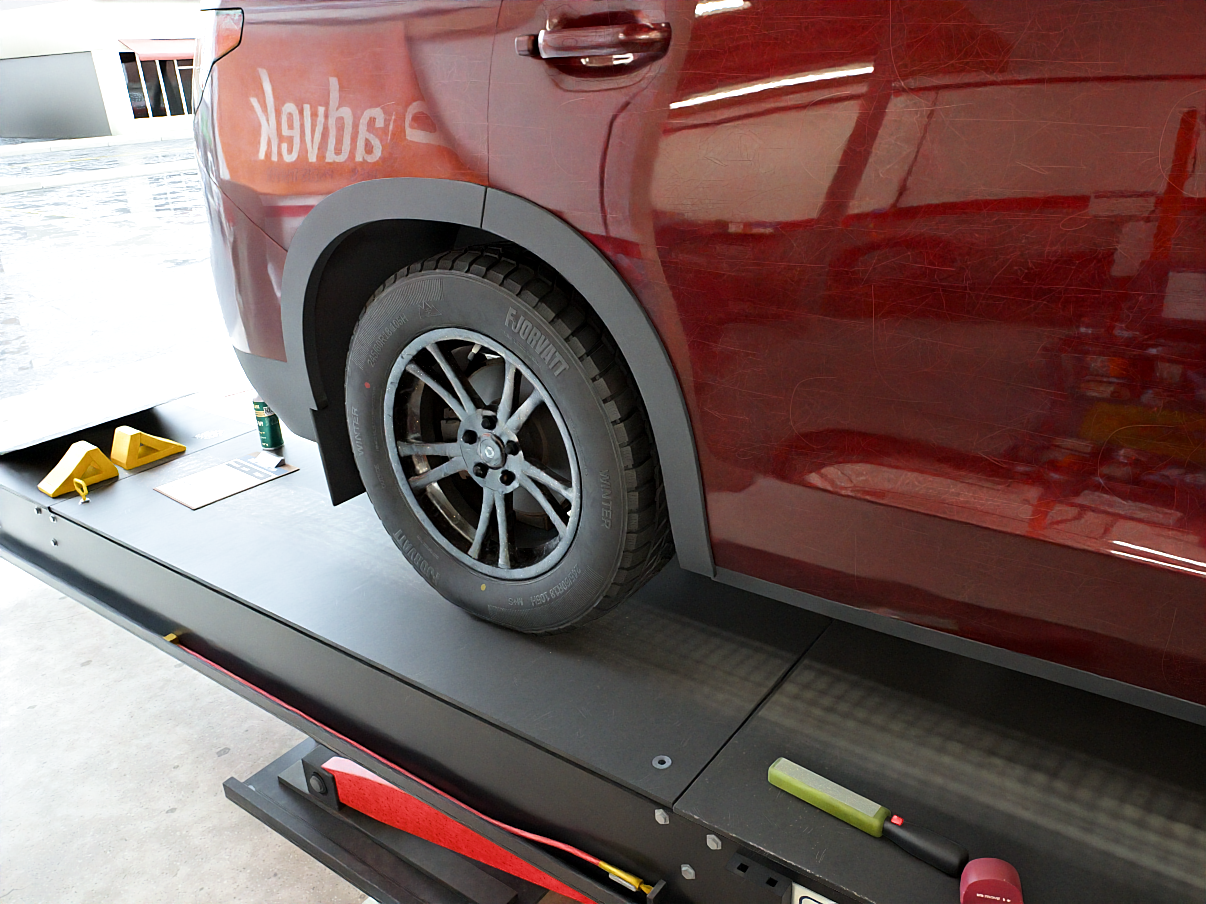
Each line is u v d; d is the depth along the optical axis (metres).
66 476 2.533
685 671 1.678
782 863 1.282
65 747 2.727
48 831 2.422
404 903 2.098
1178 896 1.194
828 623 1.798
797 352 1.205
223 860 2.305
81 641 3.244
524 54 1.299
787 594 1.413
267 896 2.198
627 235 1.290
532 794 1.586
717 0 1.139
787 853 1.287
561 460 1.734
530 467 1.687
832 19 1.064
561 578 1.666
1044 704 1.550
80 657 3.154
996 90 0.982
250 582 2.047
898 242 1.083
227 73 1.756
